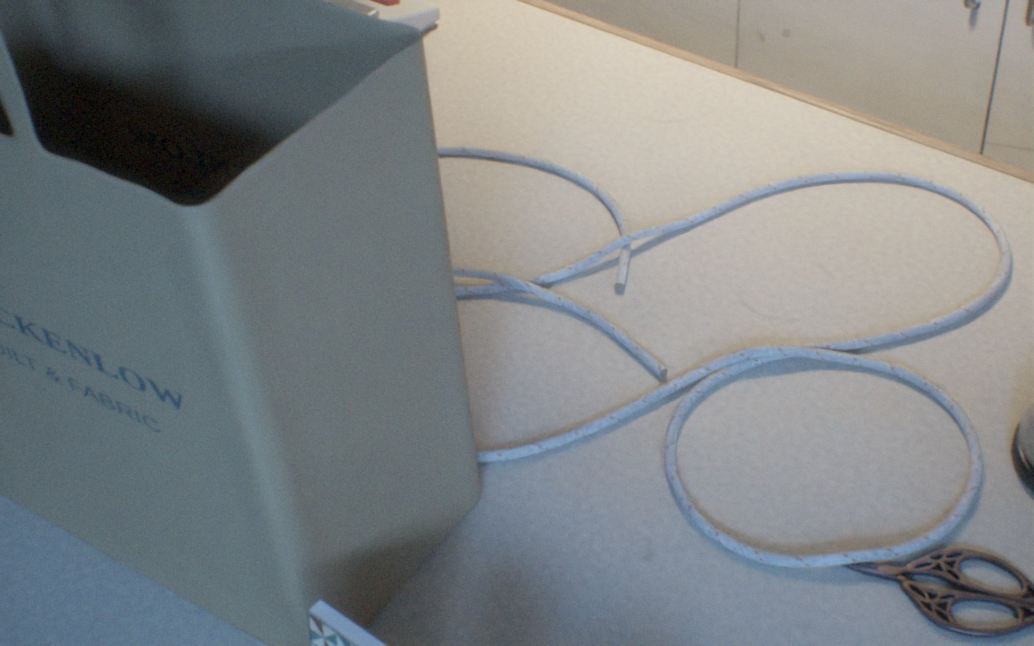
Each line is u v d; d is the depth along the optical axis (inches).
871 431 32.89
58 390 27.69
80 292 24.71
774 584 29.87
